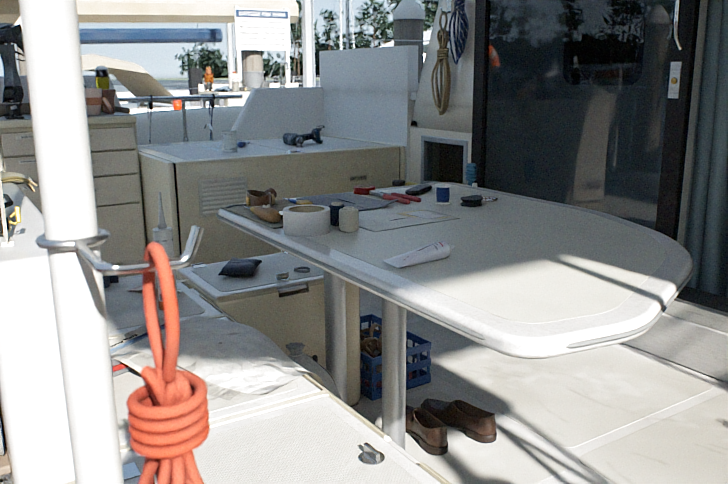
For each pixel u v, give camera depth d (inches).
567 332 34.92
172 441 17.90
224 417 48.52
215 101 259.11
